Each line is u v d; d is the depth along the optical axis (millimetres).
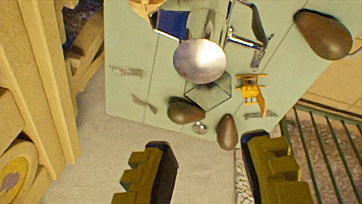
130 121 817
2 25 286
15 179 438
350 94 1198
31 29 331
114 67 580
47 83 410
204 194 705
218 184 740
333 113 1206
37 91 399
